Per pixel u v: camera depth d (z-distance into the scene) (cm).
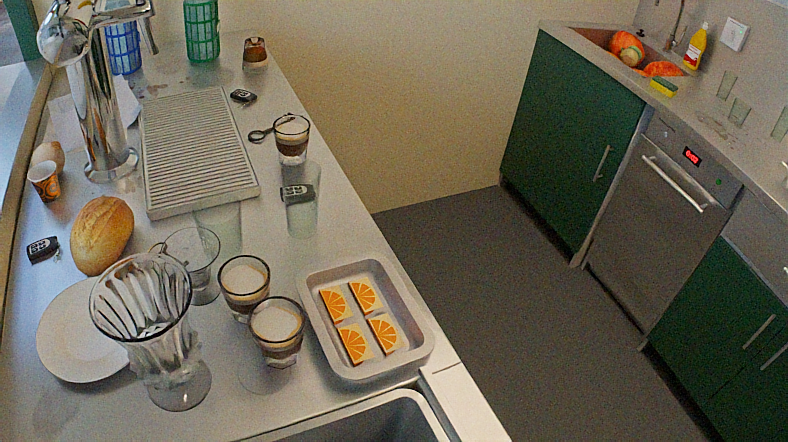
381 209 221.4
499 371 168.2
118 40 104.2
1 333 59.2
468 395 60.8
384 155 200.1
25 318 58.5
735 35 156.5
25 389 51.0
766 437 123.5
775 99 151.2
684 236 151.6
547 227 225.8
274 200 83.3
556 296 196.7
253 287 61.4
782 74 145.7
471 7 167.9
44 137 90.2
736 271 129.5
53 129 92.6
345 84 168.7
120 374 55.8
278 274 71.7
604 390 165.2
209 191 79.7
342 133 183.0
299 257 74.6
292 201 83.6
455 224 221.5
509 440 56.5
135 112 97.4
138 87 107.9
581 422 155.1
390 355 63.6
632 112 156.4
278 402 57.0
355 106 177.1
